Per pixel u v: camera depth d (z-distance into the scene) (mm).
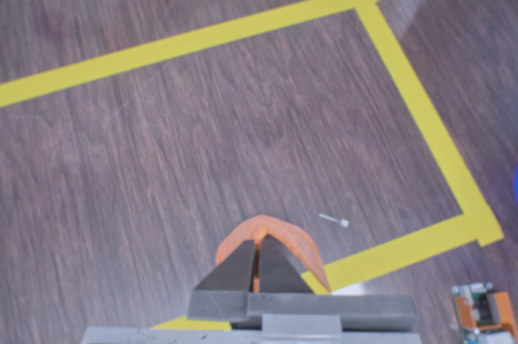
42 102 480
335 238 436
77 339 397
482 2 546
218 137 471
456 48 520
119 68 497
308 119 481
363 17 532
